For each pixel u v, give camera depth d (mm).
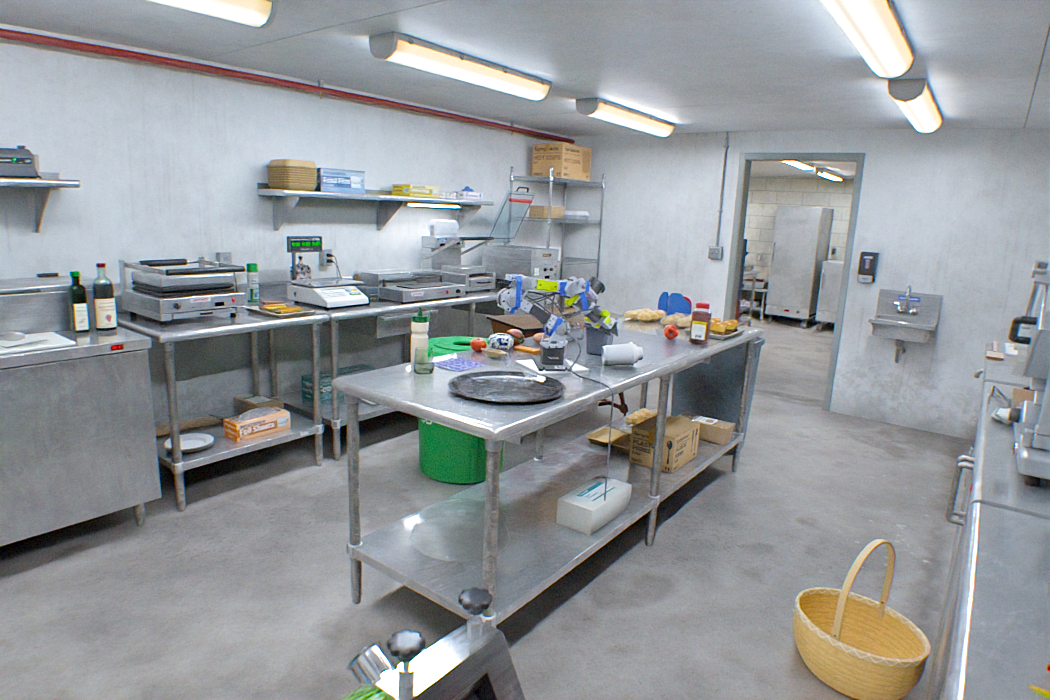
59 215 2998
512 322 4136
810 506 3403
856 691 1933
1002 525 1289
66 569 2472
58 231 3006
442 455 3463
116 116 3124
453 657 1459
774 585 2635
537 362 2490
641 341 3110
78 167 3028
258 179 3808
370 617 2316
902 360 4814
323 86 3918
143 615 2232
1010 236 4277
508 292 2344
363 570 2620
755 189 10290
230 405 3862
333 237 4313
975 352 4507
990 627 943
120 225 3232
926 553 2927
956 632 945
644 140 5850
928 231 4584
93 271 3164
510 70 3408
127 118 3168
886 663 1860
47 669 1922
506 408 1957
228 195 3675
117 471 2640
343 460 3752
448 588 2100
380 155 4513
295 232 4074
